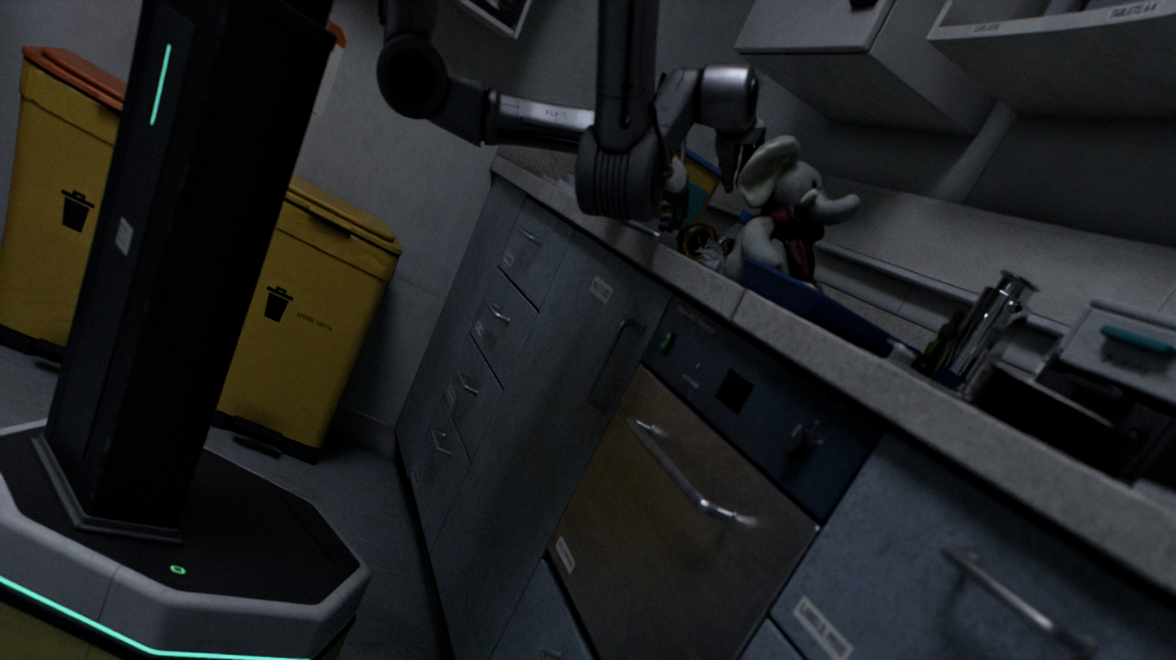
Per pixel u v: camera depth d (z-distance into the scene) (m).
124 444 1.198
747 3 2.560
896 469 0.826
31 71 2.015
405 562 2.317
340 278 2.338
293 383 2.443
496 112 1.412
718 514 1.026
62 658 1.236
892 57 1.667
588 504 1.402
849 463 0.885
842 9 1.741
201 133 1.048
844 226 2.007
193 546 1.329
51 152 2.083
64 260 2.189
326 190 2.540
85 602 1.204
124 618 1.207
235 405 2.440
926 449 0.830
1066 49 1.361
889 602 0.785
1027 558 0.677
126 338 1.155
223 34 1.010
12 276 2.185
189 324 1.156
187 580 1.245
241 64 1.033
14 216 2.131
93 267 1.243
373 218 2.476
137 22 2.285
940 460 0.811
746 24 2.105
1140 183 1.418
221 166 1.077
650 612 1.140
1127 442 0.754
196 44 1.044
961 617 0.714
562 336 1.727
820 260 2.120
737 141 1.463
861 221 1.956
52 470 1.306
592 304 1.634
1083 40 1.314
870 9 1.654
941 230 1.723
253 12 1.014
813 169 1.419
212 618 1.242
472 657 1.665
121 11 2.271
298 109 1.088
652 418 1.292
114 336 1.176
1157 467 0.894
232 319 1.182
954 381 1.212
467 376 2.242
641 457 1.287
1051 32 1.337
